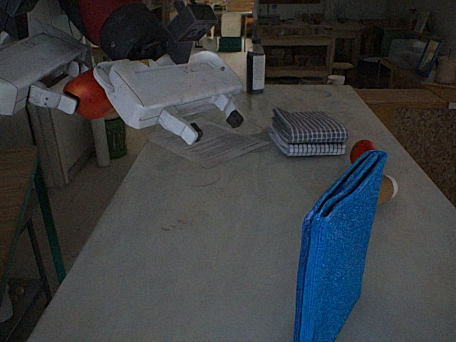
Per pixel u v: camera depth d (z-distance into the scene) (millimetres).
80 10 521
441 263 615
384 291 563
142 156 979
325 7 6030
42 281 1938
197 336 497
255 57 1379
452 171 2549
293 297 554
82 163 3445
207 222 721
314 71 4540
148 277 593
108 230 702
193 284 579
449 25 4231
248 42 9182
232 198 795
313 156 969
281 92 1472
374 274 594
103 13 508
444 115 2389
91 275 599
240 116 528
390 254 635
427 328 504
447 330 501
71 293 566
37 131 2896
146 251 648
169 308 539
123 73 448
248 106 1327
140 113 435
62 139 3079
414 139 2465
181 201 787
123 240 675
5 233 747
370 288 568
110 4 507
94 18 514
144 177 880
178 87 484
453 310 530
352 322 514
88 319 523
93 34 527
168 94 464
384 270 602
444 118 2397
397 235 680
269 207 764
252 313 529
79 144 3405
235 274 597
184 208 764
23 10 455
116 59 519
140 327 510
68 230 2601
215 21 474
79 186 3130
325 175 880
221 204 775
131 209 763
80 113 486
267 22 5599
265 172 895
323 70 4532
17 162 1024
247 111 1280
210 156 974
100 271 606
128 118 443
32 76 439
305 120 990
